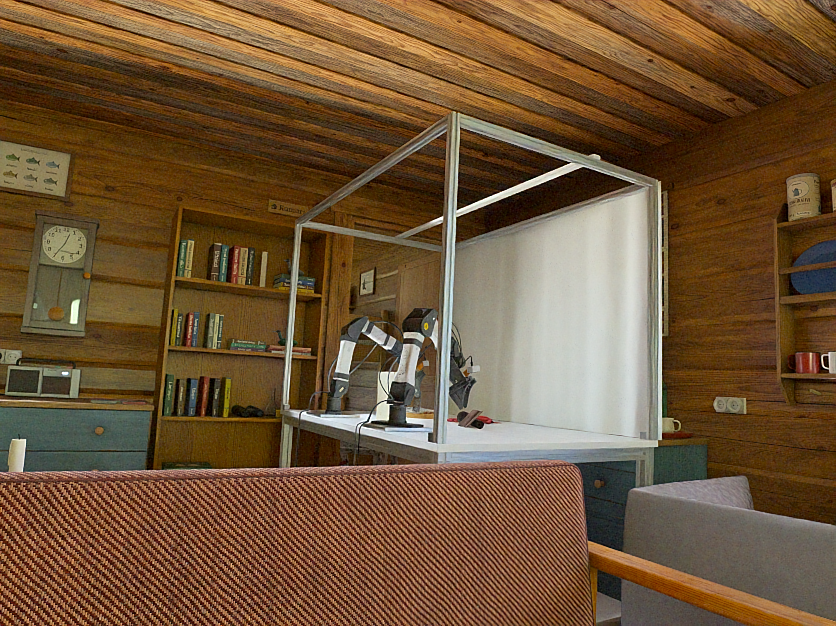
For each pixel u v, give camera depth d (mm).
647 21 1957
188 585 913
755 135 2487
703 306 2631
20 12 2045
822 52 2042
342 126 2928
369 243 5390
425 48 2189
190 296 3161
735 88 2350
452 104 2640
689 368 2667
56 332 2736
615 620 1946
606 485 2484
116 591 861
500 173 3471
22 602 798
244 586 954
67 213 2899
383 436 1929
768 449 2304
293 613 983
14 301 2752
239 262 3103
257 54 2279
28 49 2295
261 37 2173
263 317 3356
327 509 1057
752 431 2370
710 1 1830
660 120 2677
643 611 1586
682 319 2721
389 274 5530
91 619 836
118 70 2449
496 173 3475
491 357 3086
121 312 2992
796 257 2290
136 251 3050
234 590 945
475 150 3150
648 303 2177
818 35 1947
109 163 3015
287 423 2863
